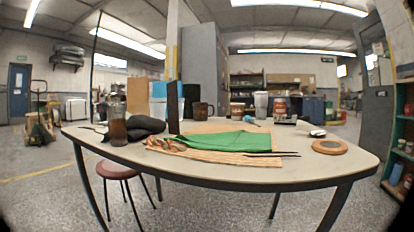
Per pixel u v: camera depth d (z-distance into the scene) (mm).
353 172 119
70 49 4321
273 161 227
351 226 275
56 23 3091
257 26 4944
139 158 263
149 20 4621
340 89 7039
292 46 6722
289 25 4534
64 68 4160
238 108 713
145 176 1386
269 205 855
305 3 2419
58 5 2289
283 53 4132
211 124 629
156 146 323
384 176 360
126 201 905
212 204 966
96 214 436
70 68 4445
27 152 1060
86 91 5316
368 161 118
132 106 789
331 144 235
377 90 891
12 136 1254
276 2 2737
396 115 365
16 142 1136
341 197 149
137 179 1302
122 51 7365
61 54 3650
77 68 4634
